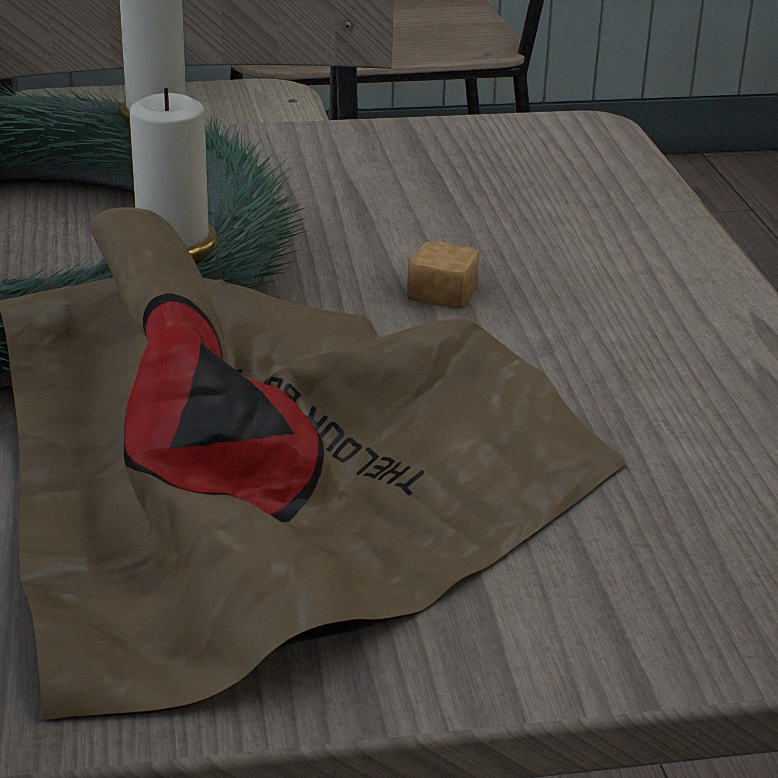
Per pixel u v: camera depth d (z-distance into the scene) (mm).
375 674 603
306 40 1423
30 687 592
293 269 900
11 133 960
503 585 653
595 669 609
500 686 599
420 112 2894
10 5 1357
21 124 966
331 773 573
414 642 620
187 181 771
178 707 585
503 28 2188
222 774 564
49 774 554
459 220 963
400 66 2044
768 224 2757
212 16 1407
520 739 580
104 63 1409
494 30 2179
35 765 558
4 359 739
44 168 978
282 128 1086
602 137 1086
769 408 780
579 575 660
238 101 1918
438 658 612
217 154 910
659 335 843
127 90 942
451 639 622
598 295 881
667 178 1027
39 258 904
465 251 876
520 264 913
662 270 910
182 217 778
